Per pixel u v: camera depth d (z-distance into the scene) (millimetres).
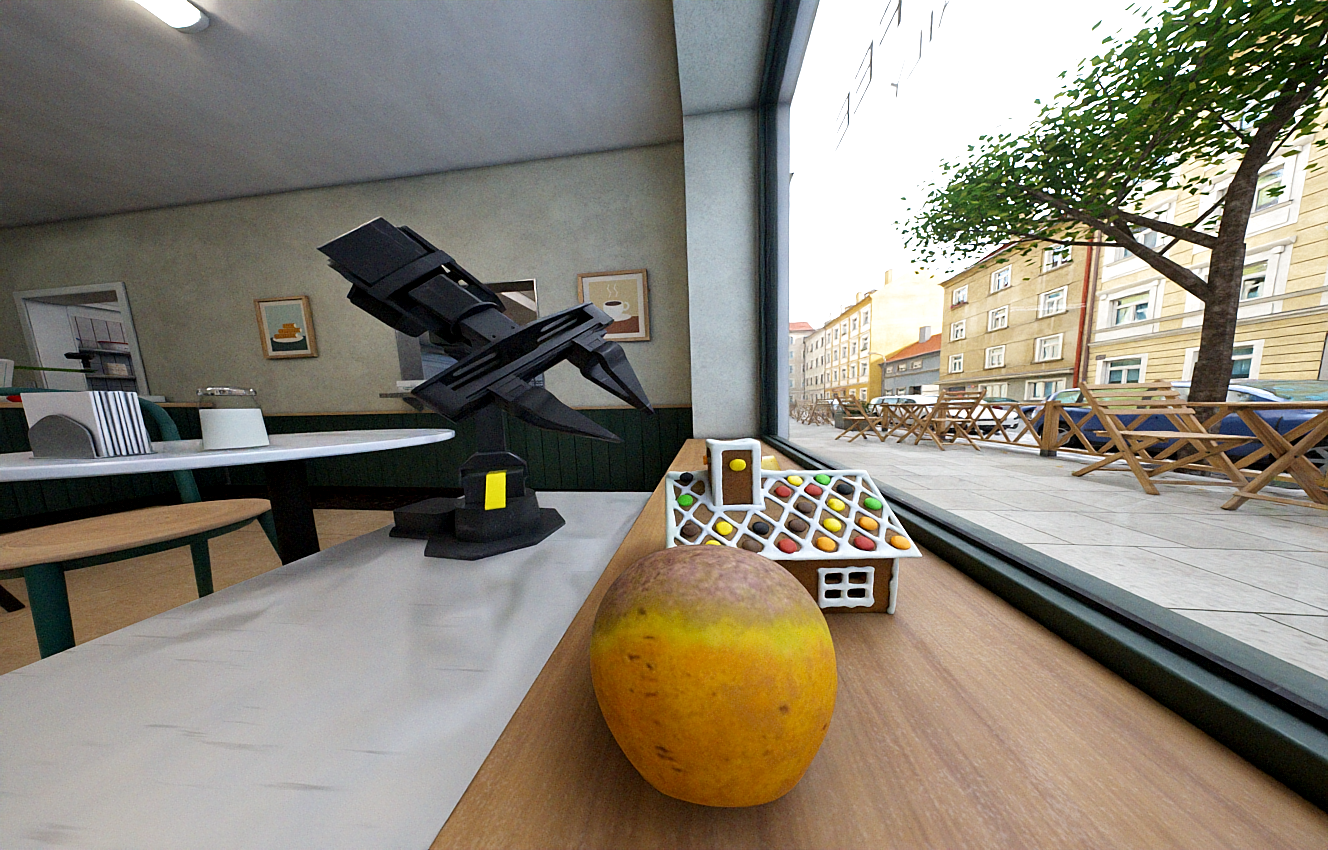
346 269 177
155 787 175
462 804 124
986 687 170
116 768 185
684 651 113
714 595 127
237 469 2279
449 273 218
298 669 254
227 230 2070
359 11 1100
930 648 197
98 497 1813
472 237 1872
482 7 1097
